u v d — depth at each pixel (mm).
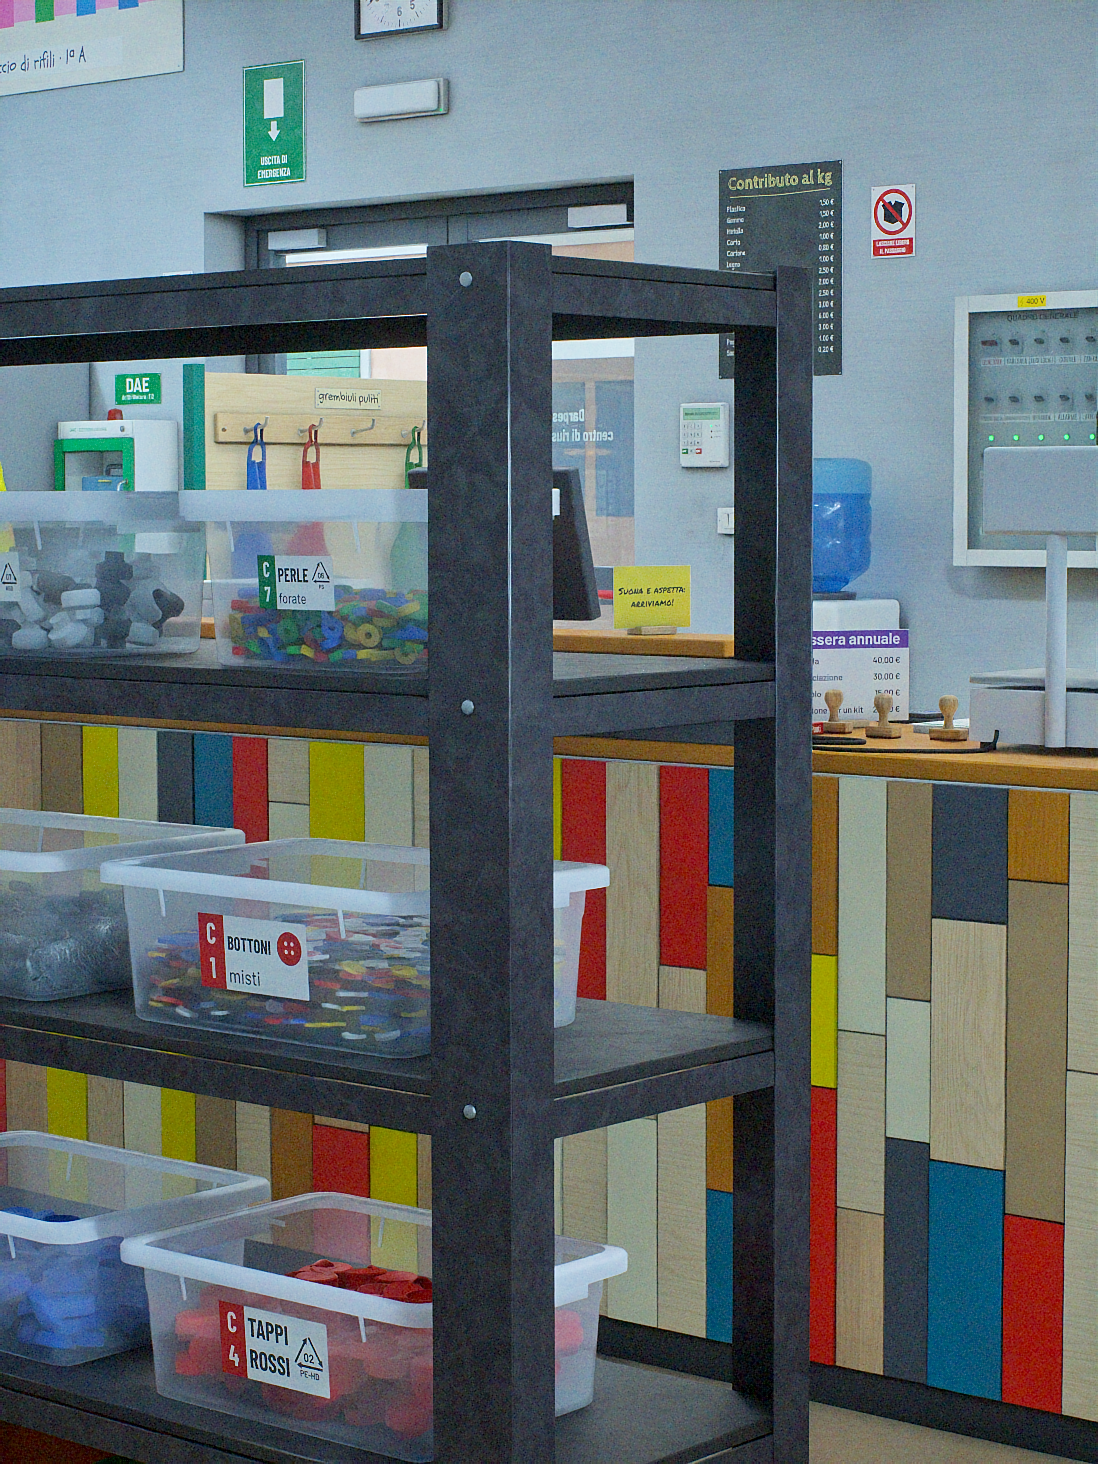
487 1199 2467
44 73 11219
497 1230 2462
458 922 2470
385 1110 2536
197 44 10709
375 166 10200
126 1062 2738
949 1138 4226
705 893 4477
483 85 9877
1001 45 8636
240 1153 5131
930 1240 4253
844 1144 4342
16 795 5446
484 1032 2459
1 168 11415
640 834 4541
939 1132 4236
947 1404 4261
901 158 8873
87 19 11054
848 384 9038
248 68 10550
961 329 8607
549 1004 2475
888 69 8883
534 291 2422
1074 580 8587
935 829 4213
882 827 4271
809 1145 2754
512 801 2430
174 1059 2697
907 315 8891
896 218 8892
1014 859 4133
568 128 9661
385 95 10068
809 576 2714
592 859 4611
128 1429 2766
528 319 2418
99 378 11131
